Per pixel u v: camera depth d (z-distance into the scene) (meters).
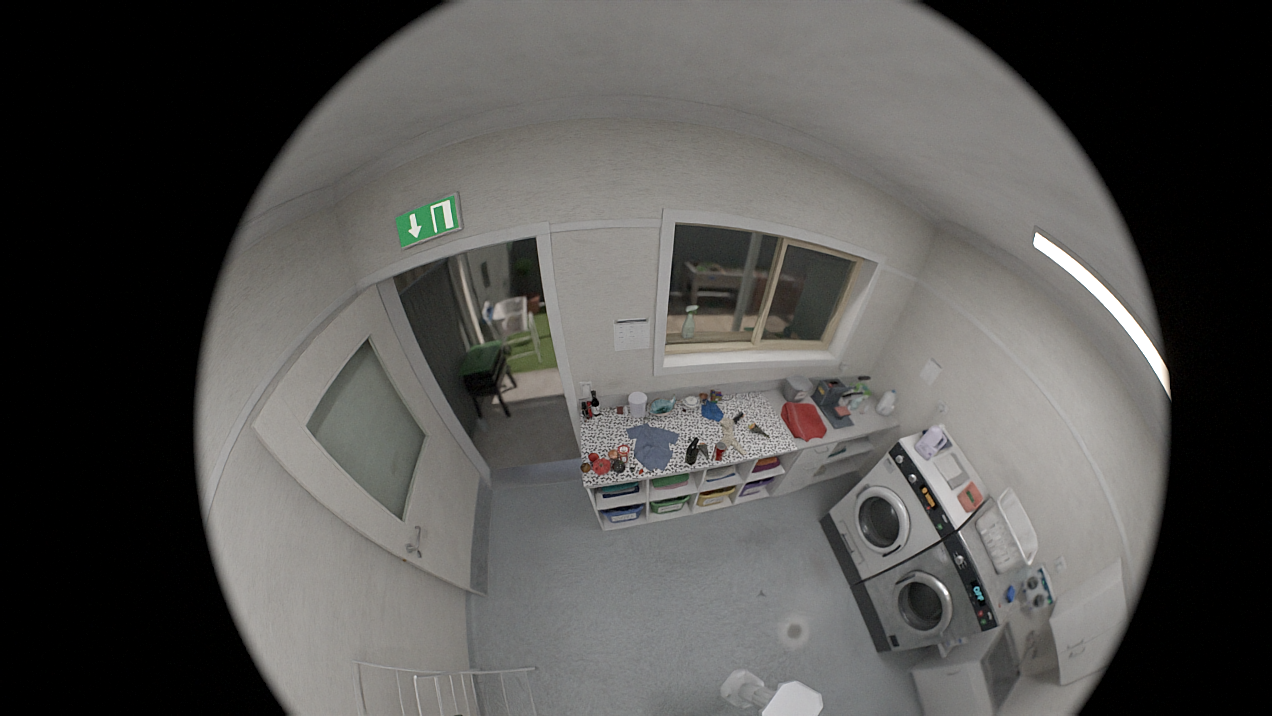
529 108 0.521
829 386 2.047
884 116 0.334
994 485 1.241
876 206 1.176
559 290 1.253
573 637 1.607
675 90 0.537
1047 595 0.550
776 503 2.553
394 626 0.722
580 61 0.279
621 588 1.918
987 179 0.289
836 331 2.090
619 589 1.911
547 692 1.279
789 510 2.511
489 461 2.502
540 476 2.477
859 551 1.903
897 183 0.973
